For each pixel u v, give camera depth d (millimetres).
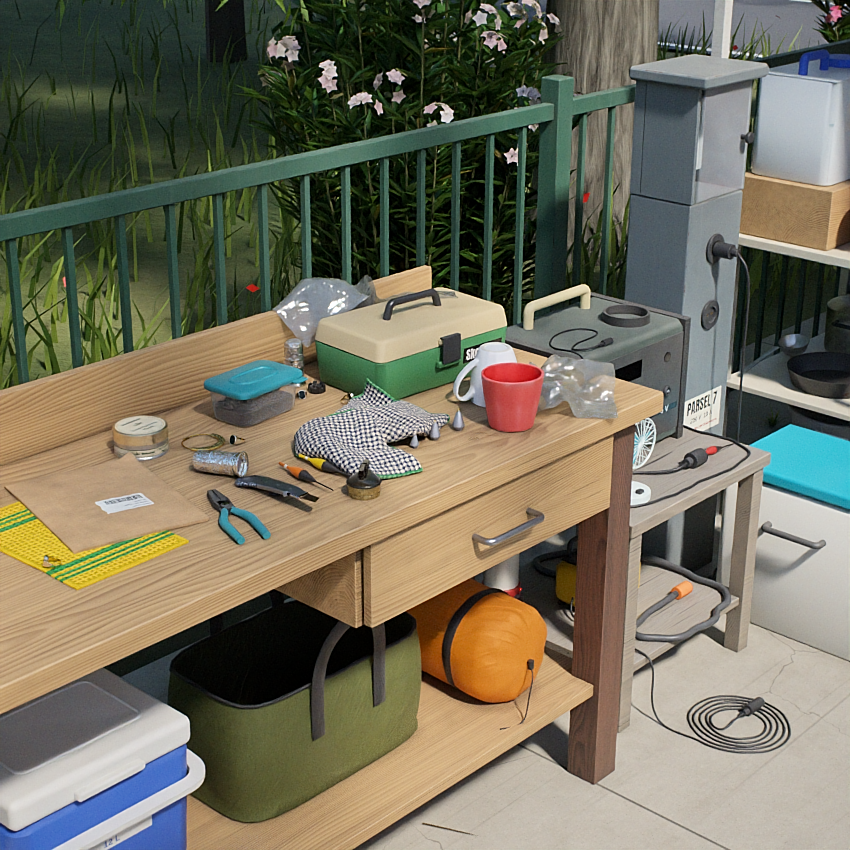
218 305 3227
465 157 4727
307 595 2520
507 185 4660
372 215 4551
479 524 2584
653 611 3489
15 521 2343
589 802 3081
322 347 2867
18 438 2550
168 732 2397
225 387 2682
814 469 3604
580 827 3007
